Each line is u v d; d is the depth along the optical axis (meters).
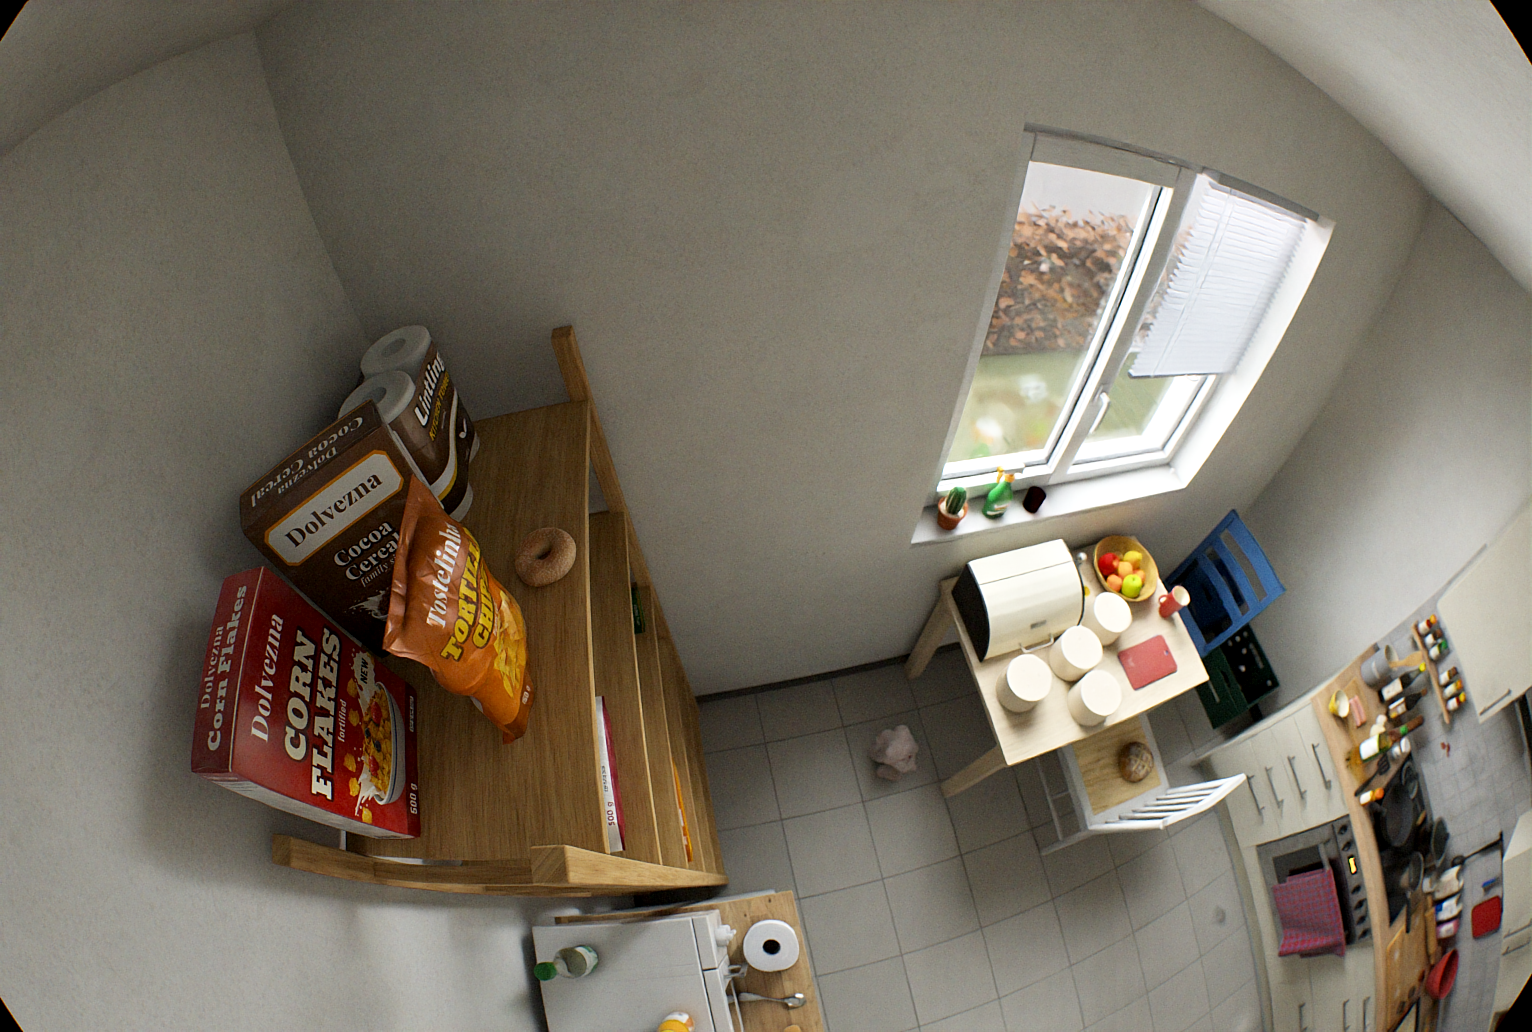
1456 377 0.755
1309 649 1.681
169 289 0.303
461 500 0.734
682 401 1.027
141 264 0.253
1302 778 1.263
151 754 0.240
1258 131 0.620
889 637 2.146
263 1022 0.208
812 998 0.947
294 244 0.526
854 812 2.007
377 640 0.590
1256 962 1.243
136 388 0.274
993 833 1.908
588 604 0.673
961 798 2.011
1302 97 0.519
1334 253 0.865
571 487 0.781
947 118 0.658
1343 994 0.618
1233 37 0.463
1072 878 1.743
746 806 2.036
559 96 0.553
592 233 0.729
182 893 0.208
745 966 0.909
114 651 0.227
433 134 0.540
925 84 0.612
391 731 0.501
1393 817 0.841
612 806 0.744
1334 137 0.573
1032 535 1.724
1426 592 1.005
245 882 0.295
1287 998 0.916
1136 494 1.697
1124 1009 1.321
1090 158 0.802
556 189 0.660
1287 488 1.790
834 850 1.917
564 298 0.805
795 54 0.564
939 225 0.812
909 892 1.793
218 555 0.393
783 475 1.251
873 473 1.306
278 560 0.430
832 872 1.863
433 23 0.415
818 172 0.715
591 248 0.748
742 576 1.561
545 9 0.450
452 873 0.475
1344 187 0.682
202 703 0.277
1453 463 0.838
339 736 0.404
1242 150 0.665
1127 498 1.687
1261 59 0.481
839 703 2.293
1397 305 0.970
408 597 0.398
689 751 1.735
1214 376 1.422
